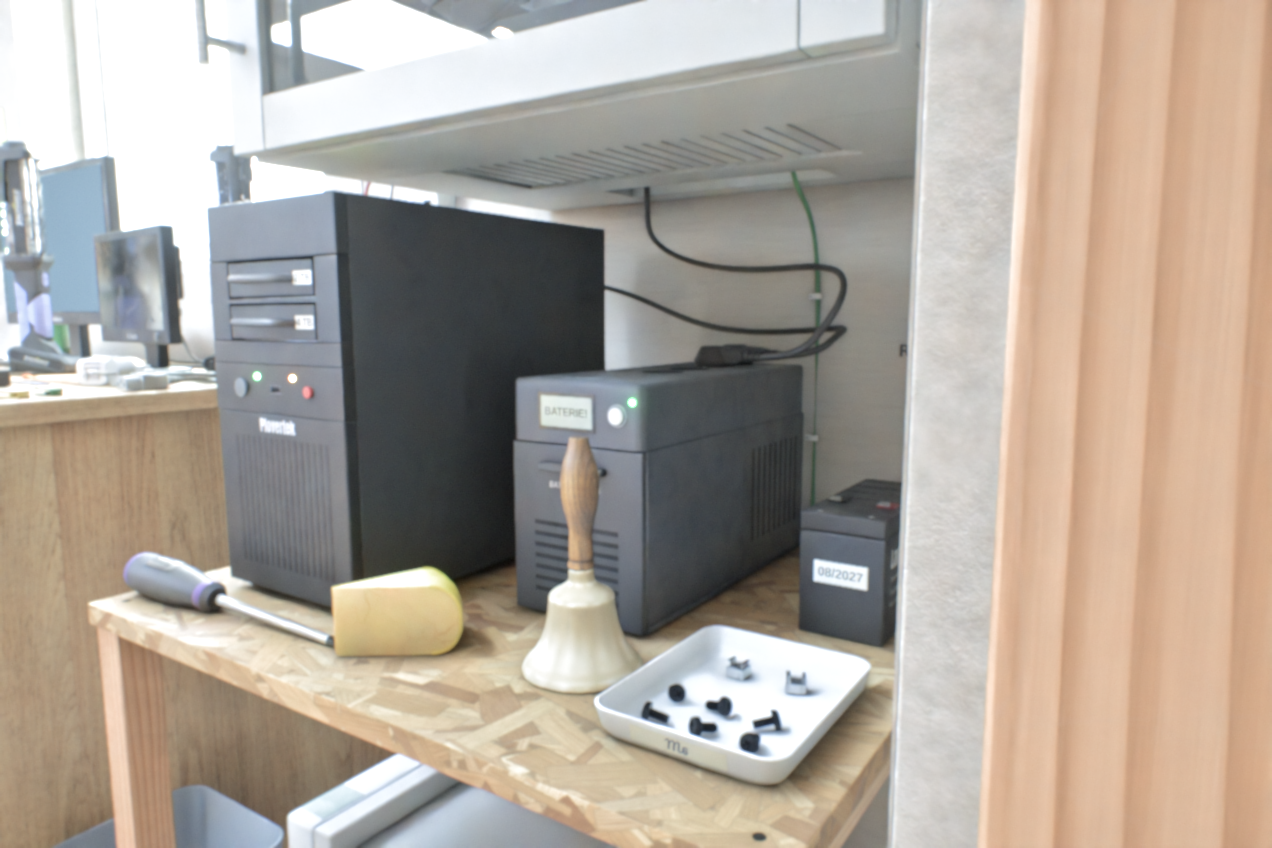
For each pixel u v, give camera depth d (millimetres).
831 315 744
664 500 626
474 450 747
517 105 582
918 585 81
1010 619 53
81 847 925
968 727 80
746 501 745
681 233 1024
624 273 1076
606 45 529
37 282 1278
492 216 745
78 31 2019
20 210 1262
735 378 709
